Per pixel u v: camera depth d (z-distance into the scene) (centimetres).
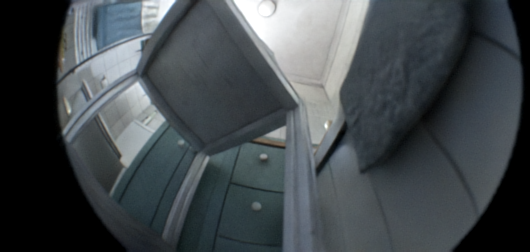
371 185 13.7
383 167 13.1
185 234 19.1
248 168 53.5
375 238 7.7
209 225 26.3
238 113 42.1
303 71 250.6
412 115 7.8
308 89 235.6
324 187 25.7
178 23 30.2
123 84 25.0
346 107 20.3
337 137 31.1
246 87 38.3
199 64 35.4
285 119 38.0
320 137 138.6
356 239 10.1
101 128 20.4
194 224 24.5
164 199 26.3
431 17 6.8
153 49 29.3
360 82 18.3
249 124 43.8
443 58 5.7
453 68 6.8
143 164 33.1
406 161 10.1
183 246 14.2
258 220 33.9
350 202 15.9
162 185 30.7
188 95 39.7
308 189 16.6
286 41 229.1
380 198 11.1
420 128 9.8
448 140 6.1
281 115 37.6
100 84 38.9
